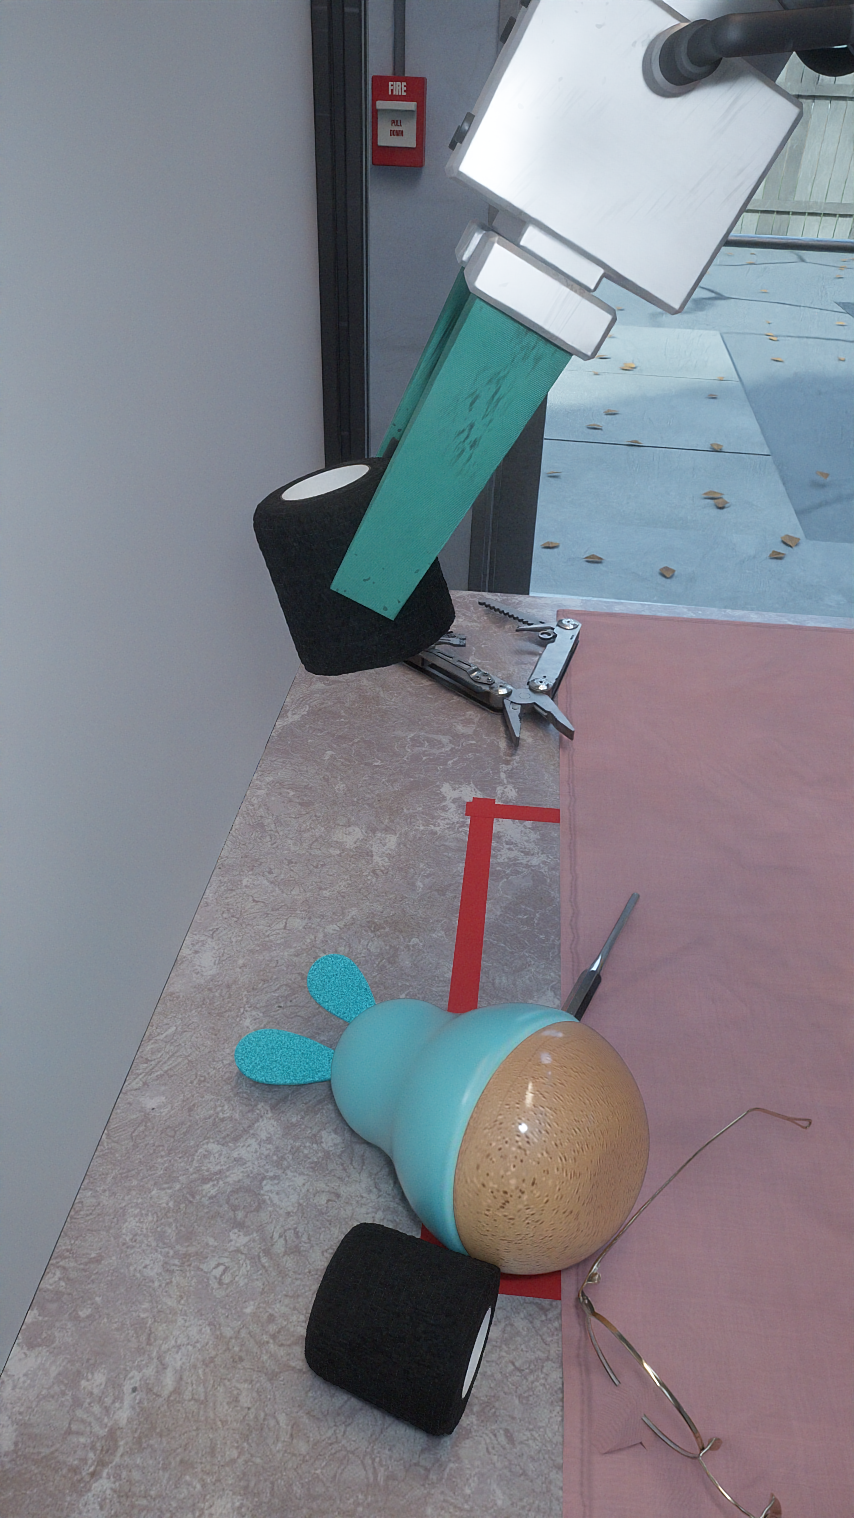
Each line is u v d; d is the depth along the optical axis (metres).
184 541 0.443
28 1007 0.327
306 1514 0.300
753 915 0.517
